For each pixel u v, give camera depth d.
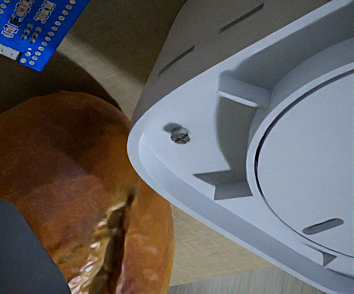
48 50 0.231
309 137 0.198
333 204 0.222
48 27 0.223
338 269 0.270
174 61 0.200
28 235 0.103
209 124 0.212
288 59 0.187
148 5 0.227
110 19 0.233
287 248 0.261
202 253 0.348
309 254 0.264
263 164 0.210
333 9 0.161
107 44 0.243
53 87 0.264
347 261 0.265
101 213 0.241
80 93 0.252
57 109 0.243
